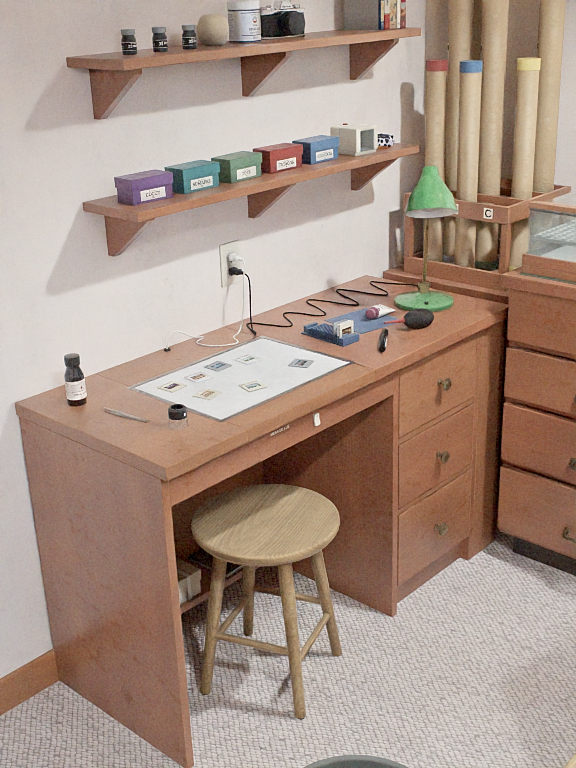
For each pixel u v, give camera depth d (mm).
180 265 2626
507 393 2875
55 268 2342
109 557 2265
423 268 2872
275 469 2985
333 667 2644
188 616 2876
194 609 2907
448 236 3254
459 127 2979
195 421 2210
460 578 3006
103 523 2238
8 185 2201
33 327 2336
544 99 3016
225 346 2646
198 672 2644
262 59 2559
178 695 2244
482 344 2848
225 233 2718
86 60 2185
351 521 2830
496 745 2360
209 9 2497
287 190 2655
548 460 2850
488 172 3089
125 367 2530
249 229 2782
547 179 3104
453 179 3178
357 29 2785
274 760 2340
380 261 3258
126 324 2539
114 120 2366
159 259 2568
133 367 2528
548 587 2947
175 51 2270
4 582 2448
